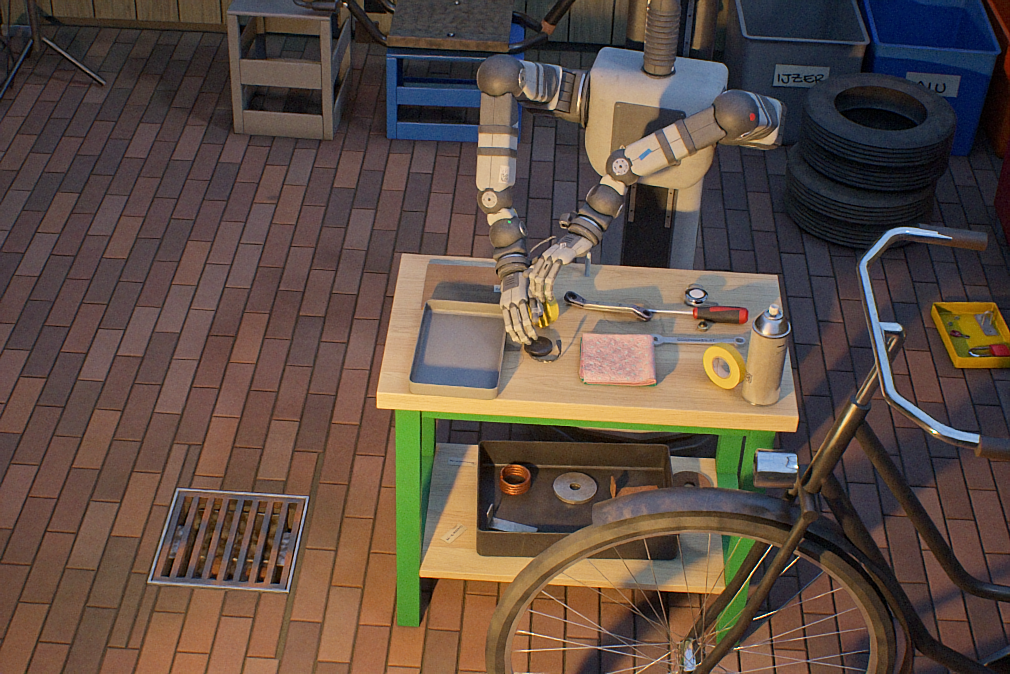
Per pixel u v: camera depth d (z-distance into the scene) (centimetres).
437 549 322.6
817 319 420.4
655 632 328.5
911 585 341.9
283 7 465.2
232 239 439.4
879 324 232.1
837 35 511.9
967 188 476.3
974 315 422.2
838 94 447.9
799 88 480.3
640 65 327.1
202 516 356.7
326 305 416.4
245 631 324.3
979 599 339.0
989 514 360.8
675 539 318.8
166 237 439.1
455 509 332.2
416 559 316.0
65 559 338.8
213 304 414.7
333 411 382.7
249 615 328.0
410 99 478.5
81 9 537.5
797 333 413.9
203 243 437.2
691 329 307.2
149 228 442.3
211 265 428.9
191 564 339.3
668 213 356.6
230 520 357.0
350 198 458.5
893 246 445.3
